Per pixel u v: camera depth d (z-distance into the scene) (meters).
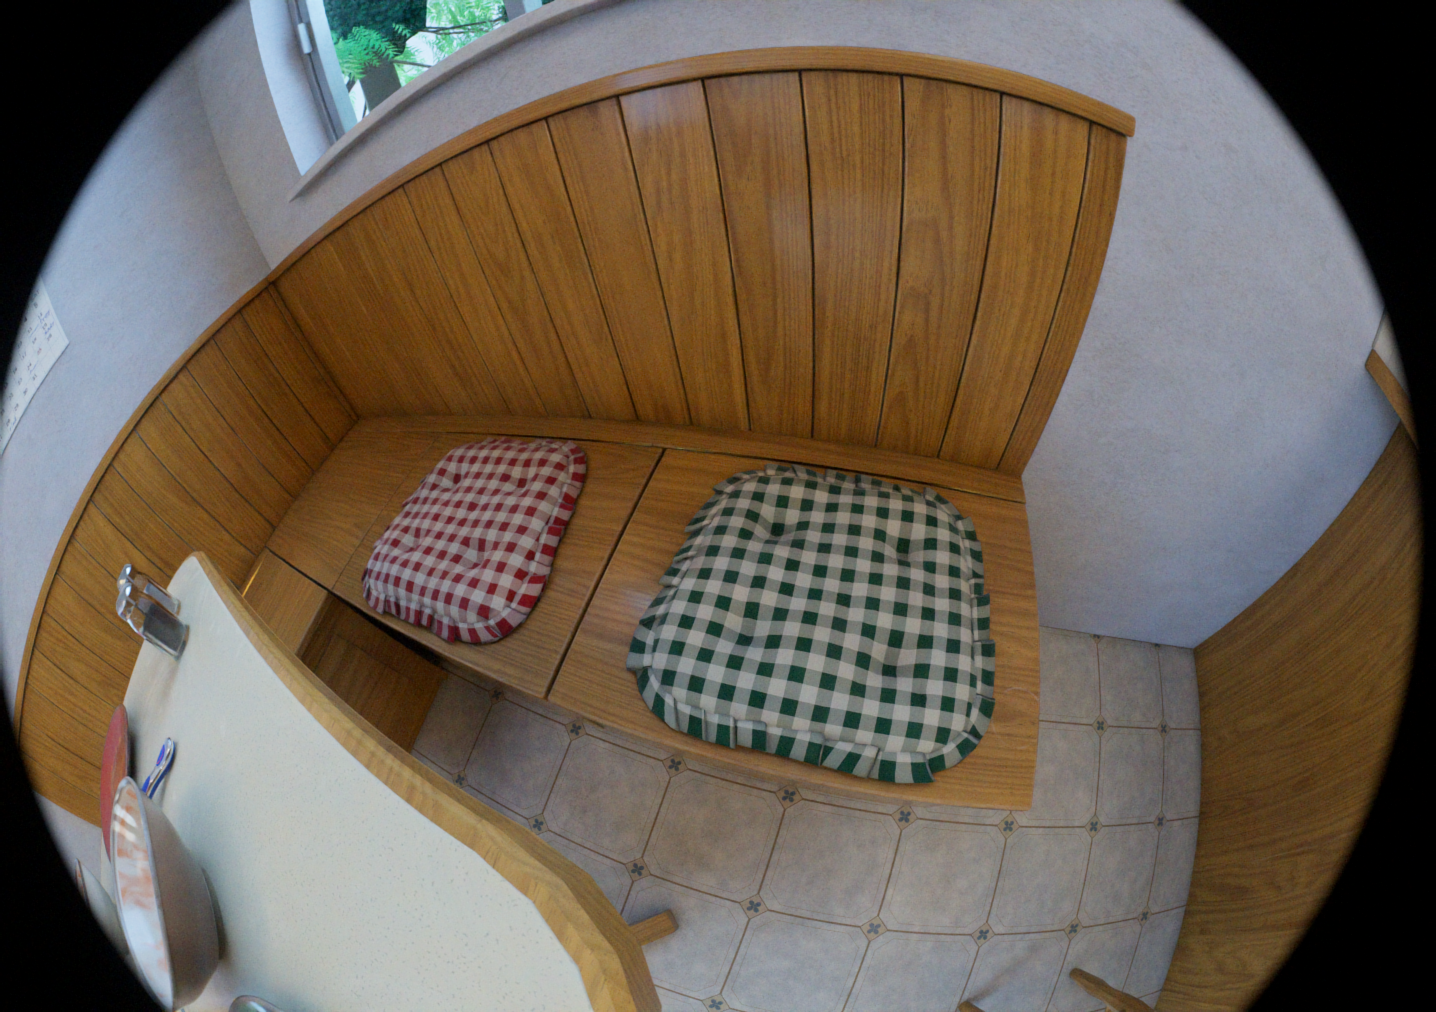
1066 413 0.437
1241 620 0.484
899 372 0.481
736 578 0.467
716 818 0.727
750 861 0.669
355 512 0.710
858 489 0.524
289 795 0.125
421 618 0.524
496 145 0.345
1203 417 0.316
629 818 0.744
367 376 0.795
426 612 0.519
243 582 0.672
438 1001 0.076
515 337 0.611
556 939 0.096
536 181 0.386
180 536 0.488
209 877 0.084
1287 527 0.299
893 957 0.505
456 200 0.415
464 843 0.117
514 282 0.522
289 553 0.687
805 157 0.311
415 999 0.075
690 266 0.451
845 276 0.407
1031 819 0.595
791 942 0.562
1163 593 0.584
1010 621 0.418
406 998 0.074
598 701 0.443
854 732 0.365
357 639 0.689
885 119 0.252
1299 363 0.148
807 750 0.375
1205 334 0.244
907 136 0.258
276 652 0.180
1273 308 0.144
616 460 0.653
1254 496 0.324
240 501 0.646
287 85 0.204
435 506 0.622
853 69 0.214
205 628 0.200
